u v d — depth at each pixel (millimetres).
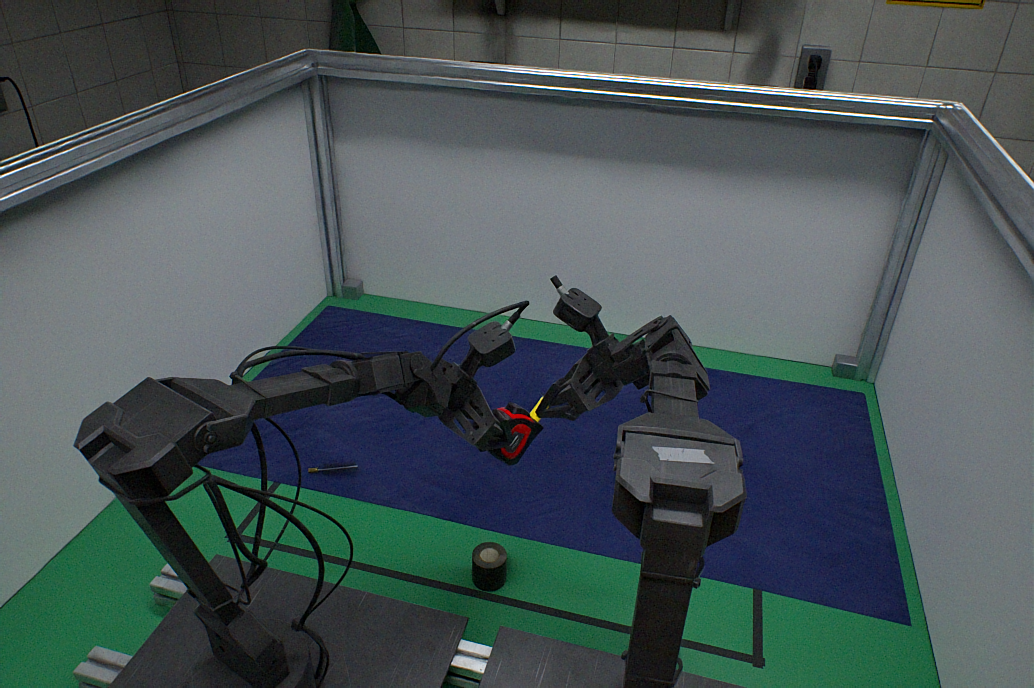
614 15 1986
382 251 1777
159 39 2326
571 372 1008
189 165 1282
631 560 1145
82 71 2072
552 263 1672
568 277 1678
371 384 799
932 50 1826
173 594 1036
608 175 1536
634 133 1480
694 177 1491
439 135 1592
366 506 1232
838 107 1330
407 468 1310
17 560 1065
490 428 924
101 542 1155
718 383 1552
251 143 1442
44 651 993
